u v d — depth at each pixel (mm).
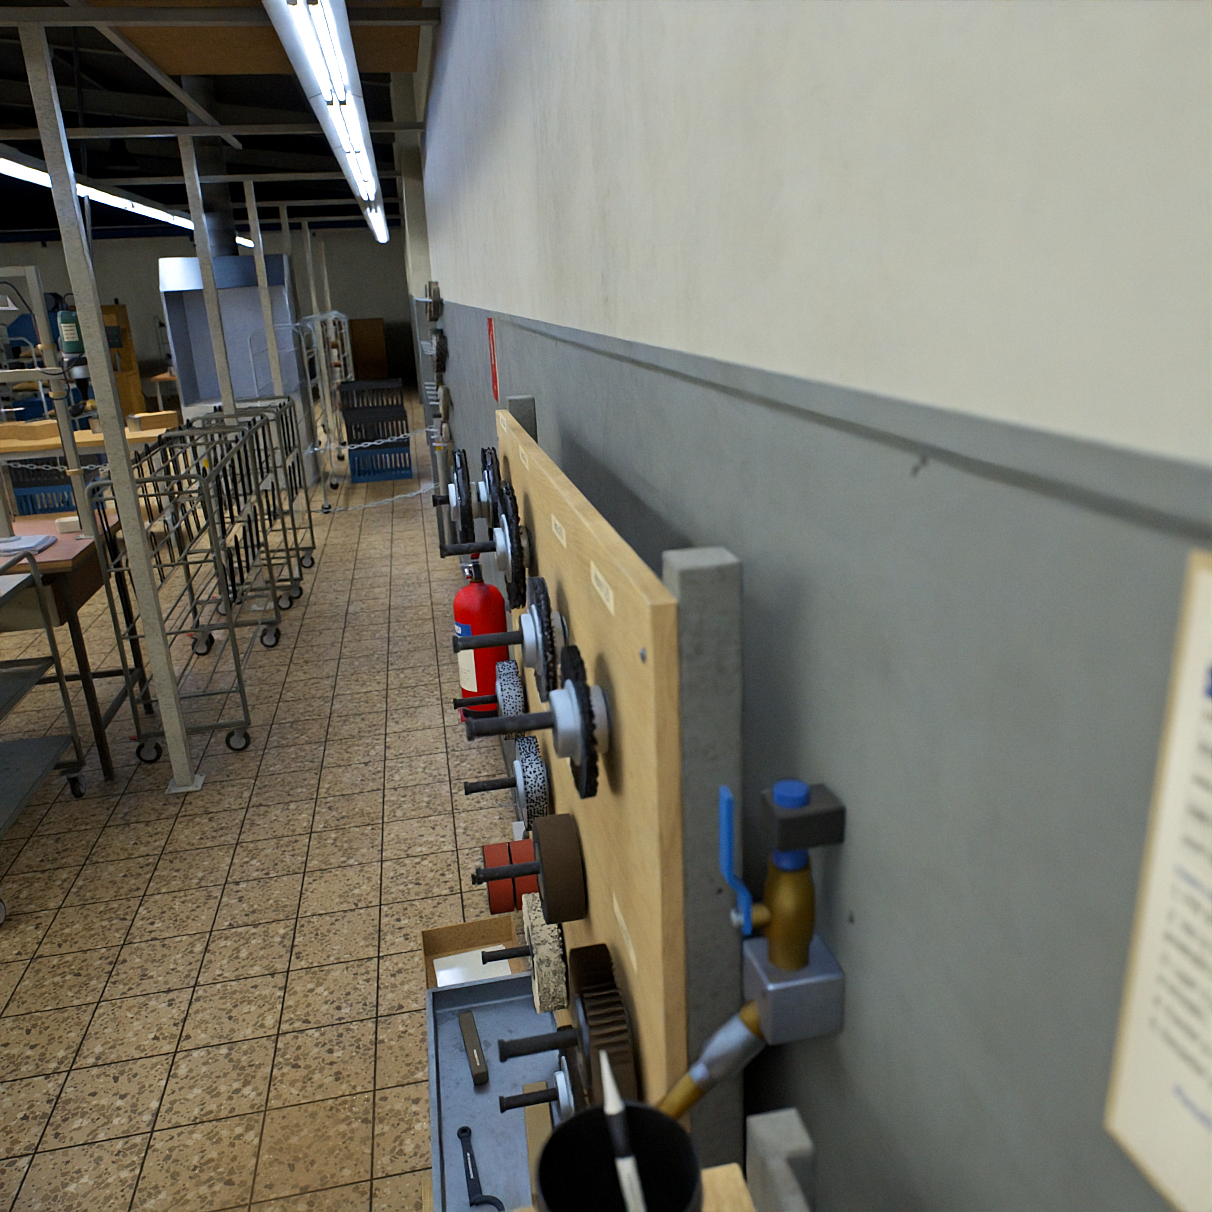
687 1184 493
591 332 1165
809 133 521
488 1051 1661
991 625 400
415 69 4193
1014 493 375
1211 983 298
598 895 930
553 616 951
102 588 6538
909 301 437
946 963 468
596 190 1070
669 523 907
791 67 534
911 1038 514
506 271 2040
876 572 497
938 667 446
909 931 503
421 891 3079
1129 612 319
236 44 3636
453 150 3227
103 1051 2483
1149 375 300
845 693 552
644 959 720
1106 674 334
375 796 3672
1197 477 280
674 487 875
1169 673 305
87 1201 2069
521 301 1841
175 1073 2401
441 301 5175
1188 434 287
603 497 1223
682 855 636
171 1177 2116
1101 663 336
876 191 456
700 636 588
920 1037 504
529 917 1319
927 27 400
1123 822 333
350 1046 2460
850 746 553
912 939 501
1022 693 383
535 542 1145
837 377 518
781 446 608
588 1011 779
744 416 670
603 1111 503
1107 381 318
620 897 800
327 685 4735
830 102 493
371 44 3733
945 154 396
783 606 635
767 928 598
